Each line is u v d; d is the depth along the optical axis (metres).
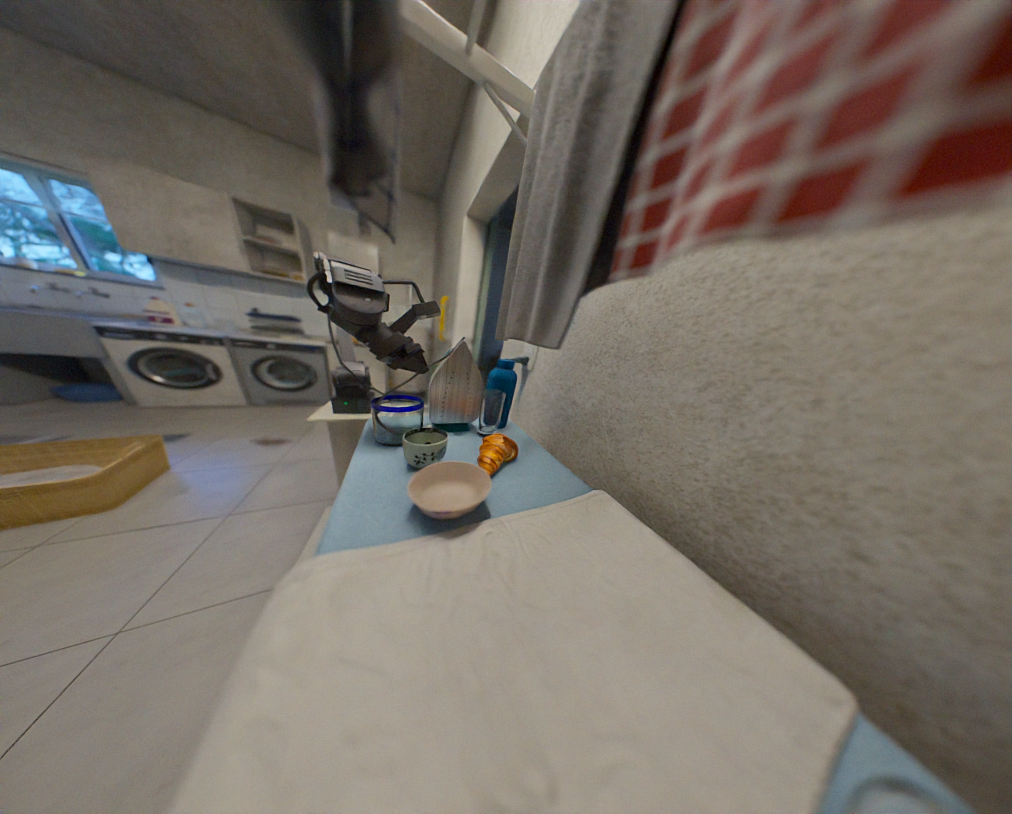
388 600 0.171
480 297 1.605
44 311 1.624
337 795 0.098
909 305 0.167
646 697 0.140
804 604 0.211
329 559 0.188
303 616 0.151
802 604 0.212
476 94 1.131
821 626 0.203
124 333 1.549
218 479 1.147
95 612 0.618
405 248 2.383
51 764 0.416
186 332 1.664
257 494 1.087
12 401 1.548
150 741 0.450
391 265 2.403
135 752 0.437
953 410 0.154
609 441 0.410
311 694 0.122
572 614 0.179
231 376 1.885
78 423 1.452
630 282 0.371
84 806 0.386
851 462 0.189
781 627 0.224
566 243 0.235
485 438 0.400
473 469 0.304
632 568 0.225
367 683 0.130
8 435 1.249
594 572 0.216
